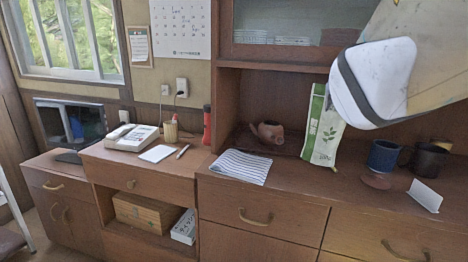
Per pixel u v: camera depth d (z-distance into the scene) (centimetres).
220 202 71.3
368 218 57.9
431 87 18.1
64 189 114.3
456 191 62.8
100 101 134.5
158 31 107.3
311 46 61.2
